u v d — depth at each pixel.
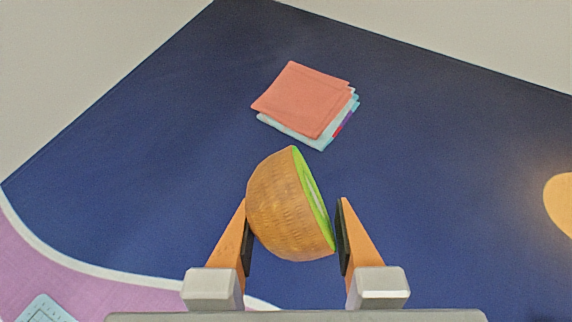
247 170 0.438
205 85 0.528
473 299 0.343
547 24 0.430
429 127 0.466
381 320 0.092
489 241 0.375
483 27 0.477
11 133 0.427
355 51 0.559
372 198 0.410
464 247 0.372
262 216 0.119
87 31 0.457
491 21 0.464
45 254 0.386
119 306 0.352
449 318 0.093
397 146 0.451
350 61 0.546
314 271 0.364
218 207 0.411
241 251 0.122
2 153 0.427
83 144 0.472
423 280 0.355
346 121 0.476
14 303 0.357
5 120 0.413
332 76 0.529
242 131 0.475
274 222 0.117
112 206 0.417
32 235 0.399
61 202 0.423
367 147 0.451
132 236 0.394
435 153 0.442
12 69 0.396
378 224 0.391
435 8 0.492
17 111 0.421
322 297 0.349
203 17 0.628
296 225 0.114
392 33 0.568
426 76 0.521
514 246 0.371
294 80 0.515
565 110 0.474
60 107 0.470
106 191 0.429
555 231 0.379
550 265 0.358
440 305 0.341
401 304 0.105
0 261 0.383
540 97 0.489
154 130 0.482
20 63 0.401
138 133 0.480
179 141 0.469
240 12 0.633
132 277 0.368
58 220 0.409
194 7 0.620
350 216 0.135
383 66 0.537
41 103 0.444
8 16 0.369
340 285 0.355
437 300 0.343
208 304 0.104
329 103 0.486
